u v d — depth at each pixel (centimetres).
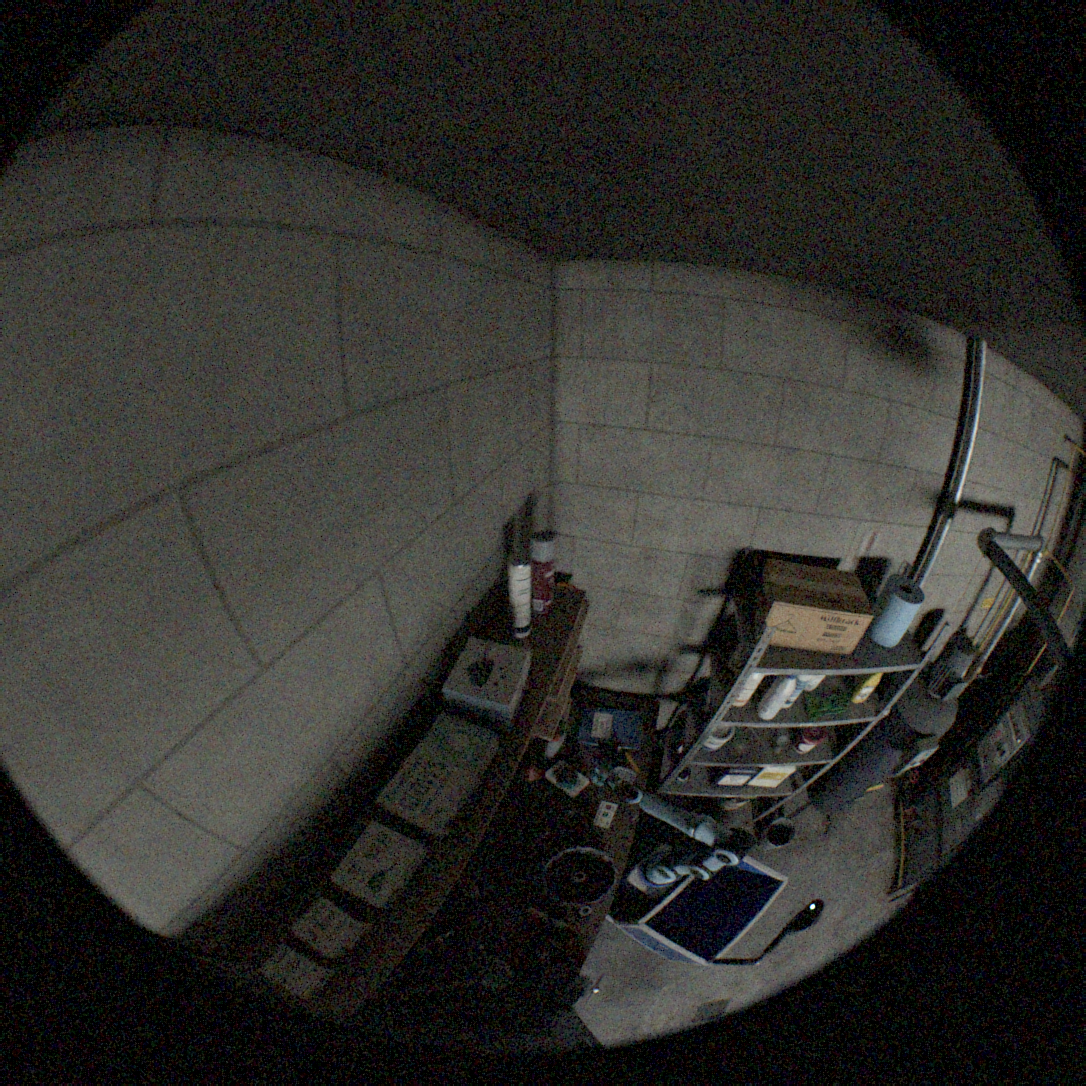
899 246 28.5
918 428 73.3
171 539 21.8
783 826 100.4
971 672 48.3
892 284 48.2
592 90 19.6
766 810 112.0
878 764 66.5
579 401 121.7
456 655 77.2
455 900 63.3
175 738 18.0
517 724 63.9
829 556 102.3
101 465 15.3
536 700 69.7
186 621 22.5
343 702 42.8
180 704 19.9
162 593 20.5
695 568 125.9
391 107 21.2
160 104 7.2
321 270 33.2
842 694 87.1
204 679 23.3
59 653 9.1
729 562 119.8
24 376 7.4
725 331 95.7
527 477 109.5
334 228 33.0
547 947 42.3
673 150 28.8
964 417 60.1
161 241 15.9
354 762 43.9
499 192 47.6
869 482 88.3
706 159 29.0
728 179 32.8
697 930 51.2
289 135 21.2
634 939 59.0
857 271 51.5
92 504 14.6
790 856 80.3
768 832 105.8
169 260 17.3
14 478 7.4
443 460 64.1
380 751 50.6
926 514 78.2
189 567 23.4
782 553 110.2
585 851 80.9
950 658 55.7
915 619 87.6
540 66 16.6
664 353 105.7
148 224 14.1
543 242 82.5
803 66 7.6
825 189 25.0
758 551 113.9
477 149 32.4
